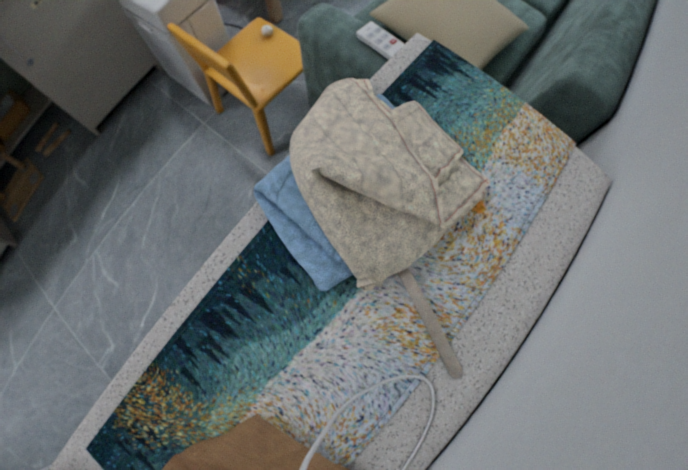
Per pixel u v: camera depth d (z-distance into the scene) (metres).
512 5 0.983
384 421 0.349
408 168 0.334
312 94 1.074
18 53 0.810
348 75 0.844
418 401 0.354
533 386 0.291
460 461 0.304
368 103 0.378
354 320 0.373
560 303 0.350
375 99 0.382
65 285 1.261
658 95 0.387
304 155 0.335
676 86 0.339
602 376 0.214
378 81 0.433
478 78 0.428
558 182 0.397
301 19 0.806
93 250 1.286
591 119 0.565
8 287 1.268
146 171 1.345
